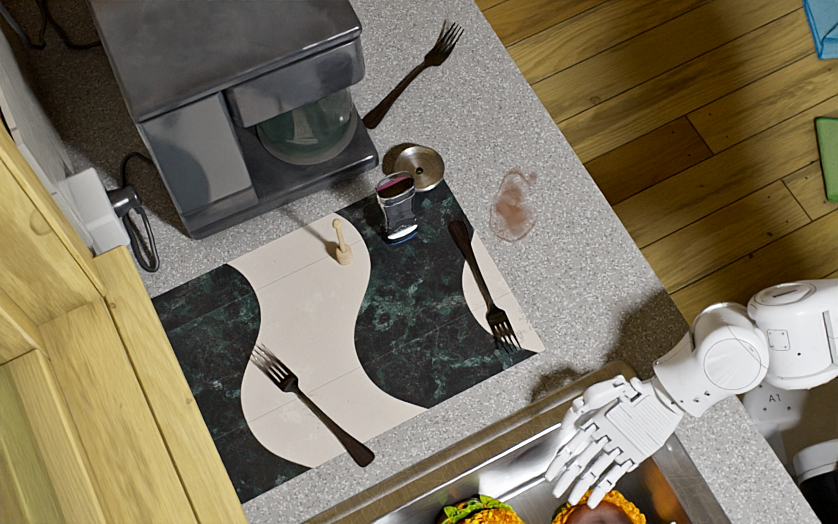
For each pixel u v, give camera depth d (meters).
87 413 1.171
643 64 2.632
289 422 1.356
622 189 2.495
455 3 1.610
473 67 1.562
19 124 1.123
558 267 1.429
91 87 1.575
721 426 1.333
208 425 1.359
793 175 2.492
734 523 1.285
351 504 1.308
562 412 1.346
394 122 1.530
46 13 1.624
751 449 1.320
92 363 1.195
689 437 1.329
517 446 1.333
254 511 1.313
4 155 0.952
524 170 1.490
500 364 1.376
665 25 2.675
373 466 1.330
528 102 1.534
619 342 1.383
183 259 1.455
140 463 1.146
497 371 1.373
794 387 1.203
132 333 1.207
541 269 1.428
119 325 1.212
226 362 1.392
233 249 1.458
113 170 1.516
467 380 1.369
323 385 1.374
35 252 1.095
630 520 1.370
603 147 2.542
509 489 1.469
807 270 2.394
